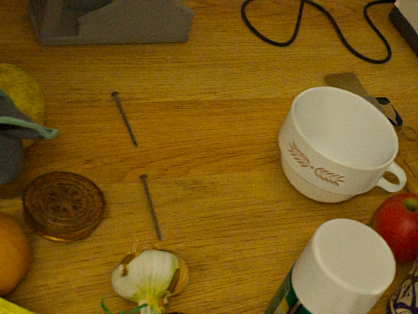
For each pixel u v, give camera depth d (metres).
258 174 0.777
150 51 0.860
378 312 0.701
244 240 0.706
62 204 0.641
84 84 0.782
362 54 1.016
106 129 0.747
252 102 0.859
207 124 0.805
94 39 0.826
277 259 0.704
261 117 0.845
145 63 0.841
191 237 0.687
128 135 0.751
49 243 0.629
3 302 0.523
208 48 0.903
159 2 0.828
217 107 0.831
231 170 0.767
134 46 0.856
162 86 0.823
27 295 0.588
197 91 0.838
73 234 0.633
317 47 0.989
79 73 0.791
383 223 0.728
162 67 0.847
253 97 0.866
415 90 0.998
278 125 0.846
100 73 0.803
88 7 0.850
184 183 0.731
